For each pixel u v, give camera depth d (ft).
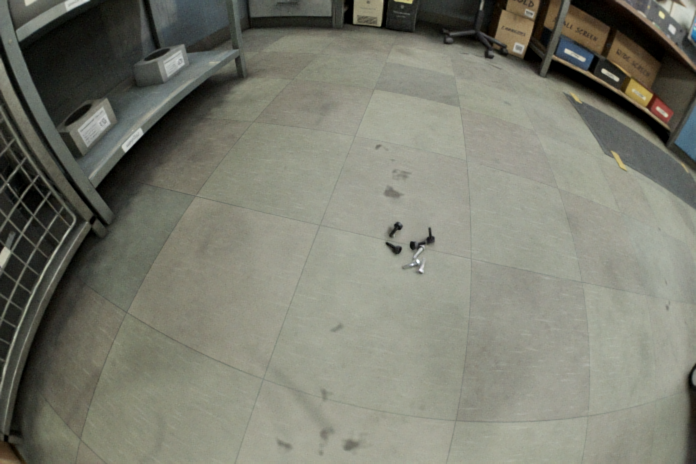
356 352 1.343
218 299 1.482
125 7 2.065
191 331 1.351
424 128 2.534
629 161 2.672
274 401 1.168
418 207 1.933
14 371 0.709
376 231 1.801
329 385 1.234
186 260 1.620
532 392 1.147
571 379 1.152
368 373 1.276
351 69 3.335
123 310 1.367
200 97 2.916
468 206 1.956
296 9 4.465
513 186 2.116
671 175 2.746
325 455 1.011
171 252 1.648
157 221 1.796
